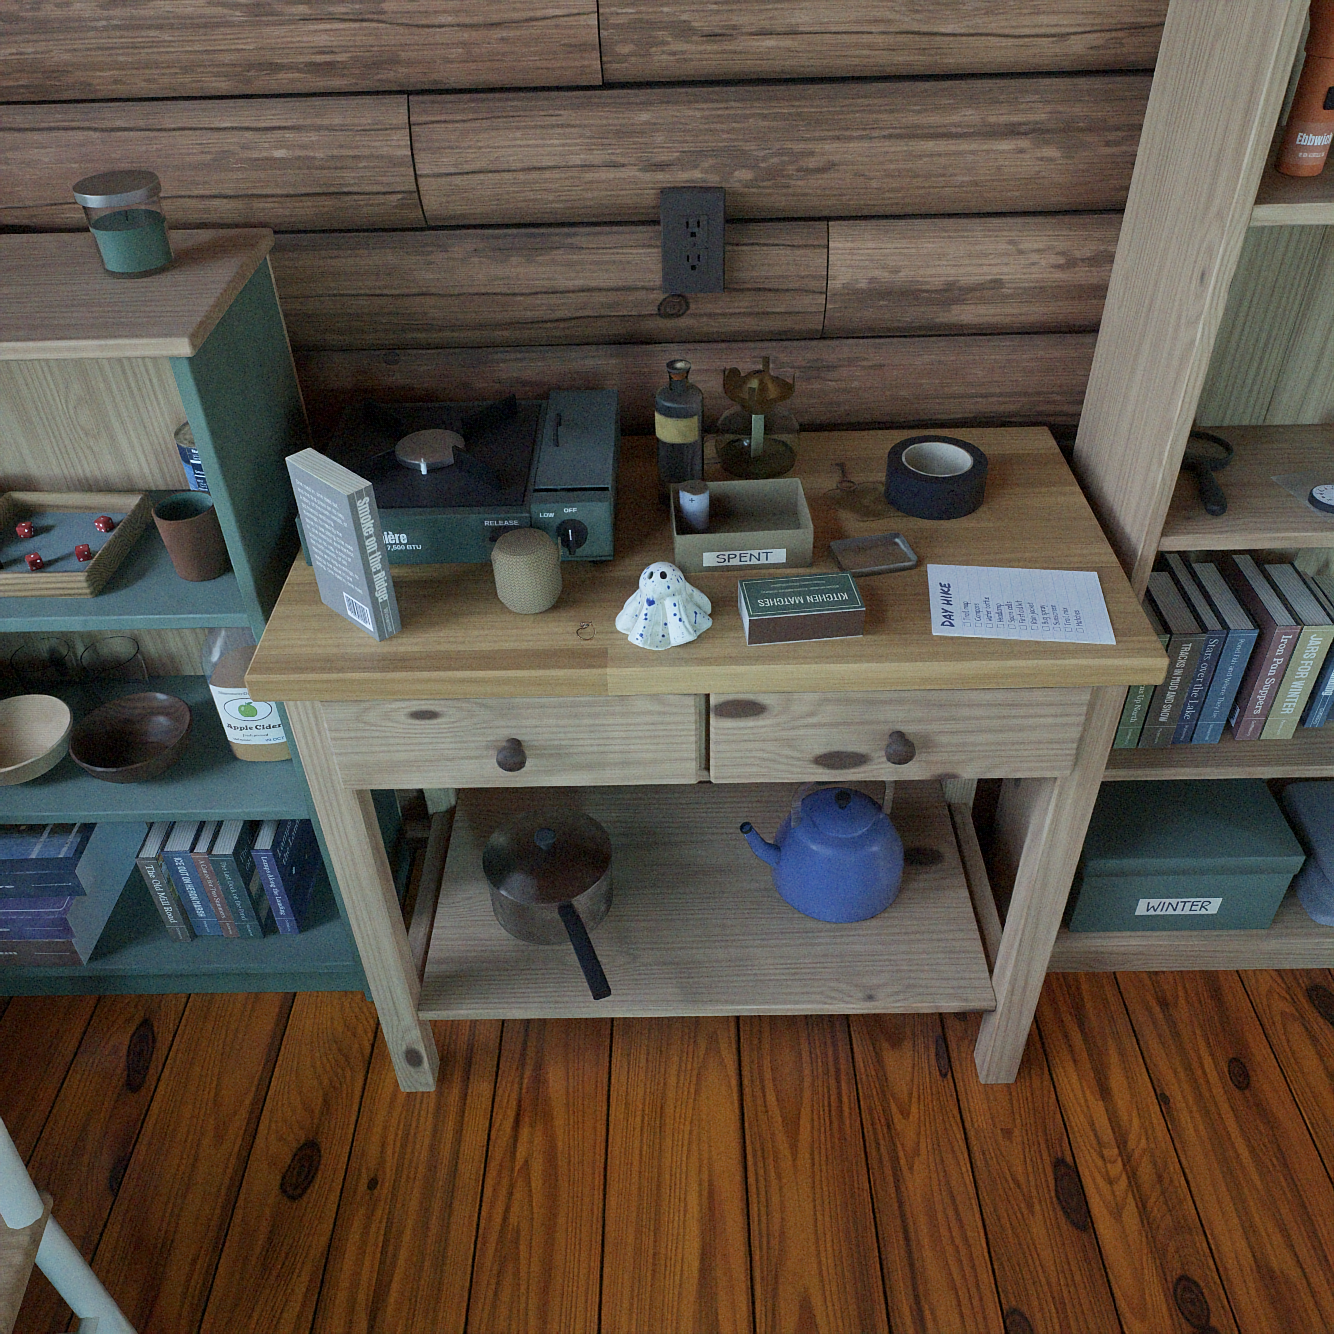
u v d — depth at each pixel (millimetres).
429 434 1382
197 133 1339
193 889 1758
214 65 1295
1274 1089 1680
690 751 1257
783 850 1712
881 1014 1792
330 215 1401
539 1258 1523
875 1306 1468
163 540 1392
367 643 1221
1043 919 1465
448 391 1537
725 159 1350
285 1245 1544
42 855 1740
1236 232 1103
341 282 1440
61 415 1525
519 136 1341
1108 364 1411
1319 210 1094
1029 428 1540
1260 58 1031
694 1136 1647
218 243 1342
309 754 1289
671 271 1407
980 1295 1475
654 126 1336
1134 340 1329
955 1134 1640
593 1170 1613
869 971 1636
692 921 1711
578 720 1230
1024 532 1351
